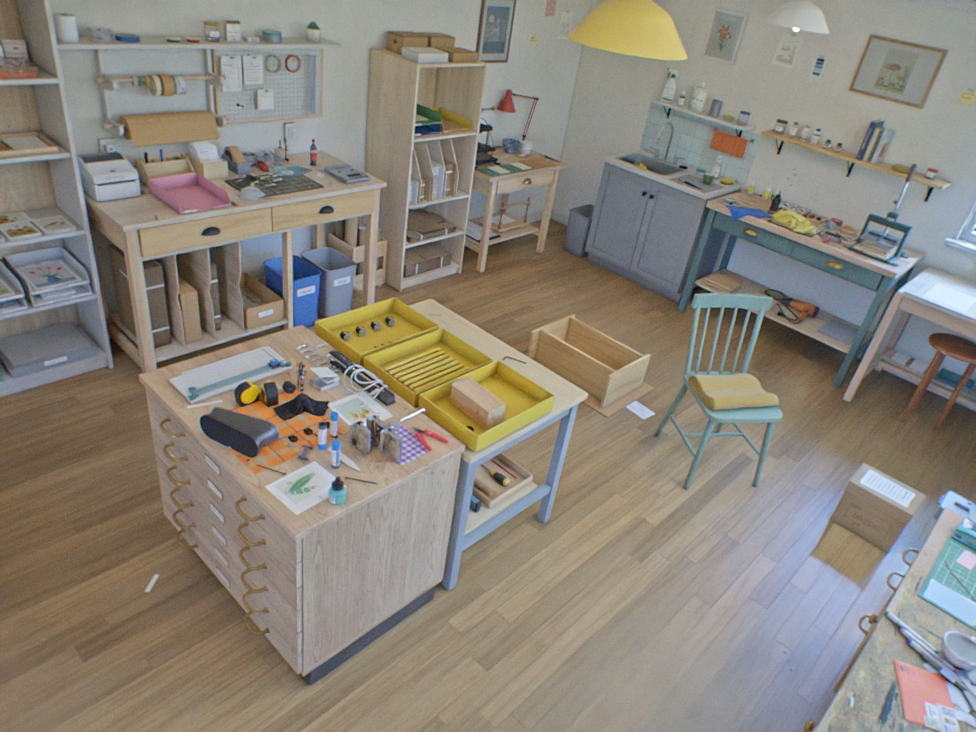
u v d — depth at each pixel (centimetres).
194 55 363.7
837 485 378.1
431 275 514.6
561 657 263.8
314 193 381.5
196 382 240.1
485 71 456.5
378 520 219.4
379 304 311.9
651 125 565.2
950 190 440.4
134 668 236.4
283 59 399.1
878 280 431.1
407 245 479.6
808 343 518.7
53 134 320.7
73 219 338.4
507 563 298.8
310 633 221.0
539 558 303.7
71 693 226.4
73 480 302.9
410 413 244.7
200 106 378.0
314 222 389.5
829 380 475.6
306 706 233.9
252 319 394.8
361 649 254.0
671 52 163.4
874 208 473.0
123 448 323.7
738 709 256.1
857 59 453.1
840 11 451.3
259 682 238.6
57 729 216.6
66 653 237.4
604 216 559.6
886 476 347.0
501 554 302.5
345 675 245.2
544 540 313.1
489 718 239.6
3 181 327.8
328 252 455.5
